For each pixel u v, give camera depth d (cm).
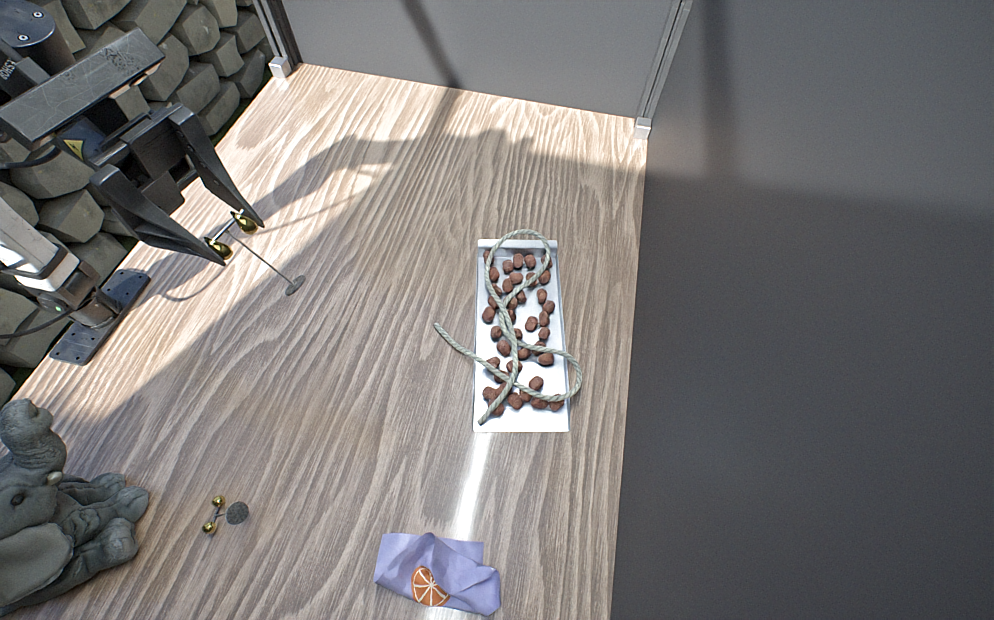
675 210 73.9
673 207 75.7
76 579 60.8
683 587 42.5
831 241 30.2
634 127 119.7
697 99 74.0
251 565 66.6
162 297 89.1
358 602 64.7
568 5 102.7
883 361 23.7
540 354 85.5
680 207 71.1
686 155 73.9
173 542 67.7
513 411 79.7
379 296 90.9
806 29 40.0
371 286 92.1
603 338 87.9
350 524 69.8
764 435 33.7
